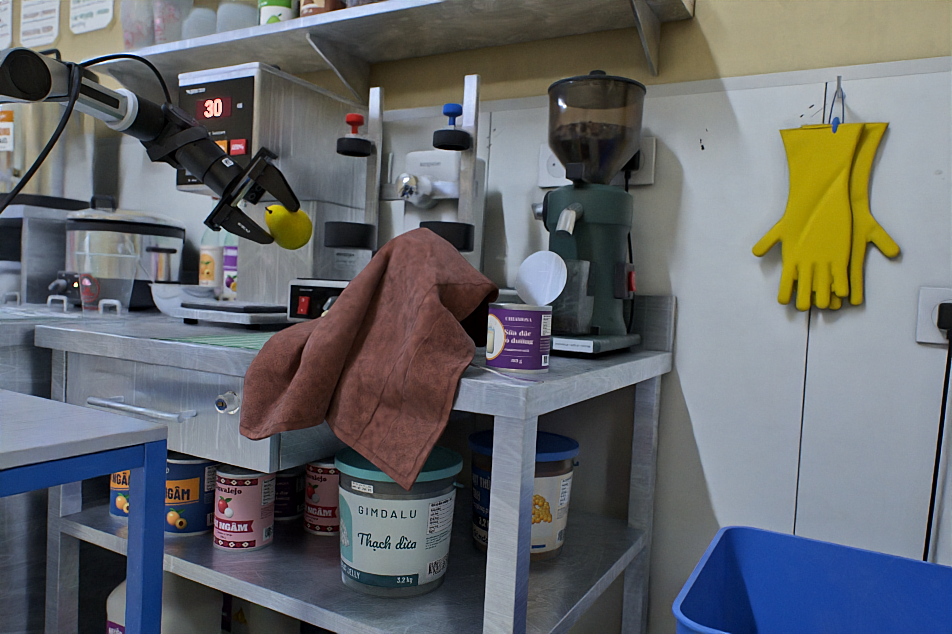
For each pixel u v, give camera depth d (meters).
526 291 0.870
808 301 1.102
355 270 1.454
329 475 1.096
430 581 0.909
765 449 1.162
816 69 1.119
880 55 1.086
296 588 0.908
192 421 0.971
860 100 1.089
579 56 1.326
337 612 0.848
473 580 0.961
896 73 1.065
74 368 1.105
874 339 1.083
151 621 0.794
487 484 1.038
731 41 1.193
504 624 0.733
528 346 0.793
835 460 1.112
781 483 1.151
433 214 1.293
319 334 0.787
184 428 0.980
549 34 1.331
